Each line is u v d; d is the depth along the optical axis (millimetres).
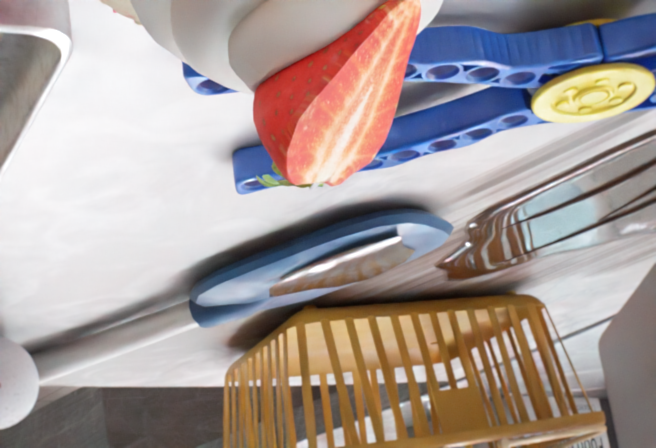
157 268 473
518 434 534
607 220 512
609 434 1016
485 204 467
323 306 567
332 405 934
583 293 639
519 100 342
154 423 1373
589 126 406
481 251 520
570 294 635
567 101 334
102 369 616
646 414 147
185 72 300
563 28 318
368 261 458
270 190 413
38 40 279
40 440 1542
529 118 347
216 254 468
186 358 620
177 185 395
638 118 410
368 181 421
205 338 587
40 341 547
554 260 560
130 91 327
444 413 532
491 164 426
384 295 567
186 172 386
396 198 442
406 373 539
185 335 576
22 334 532
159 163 376
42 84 278
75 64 308
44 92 280
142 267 469
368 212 451
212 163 383
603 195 478
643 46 312
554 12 325
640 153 439
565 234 520
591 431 548
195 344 595
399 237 441
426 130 357
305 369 527
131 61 311
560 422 544
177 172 385
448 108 355
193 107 343
